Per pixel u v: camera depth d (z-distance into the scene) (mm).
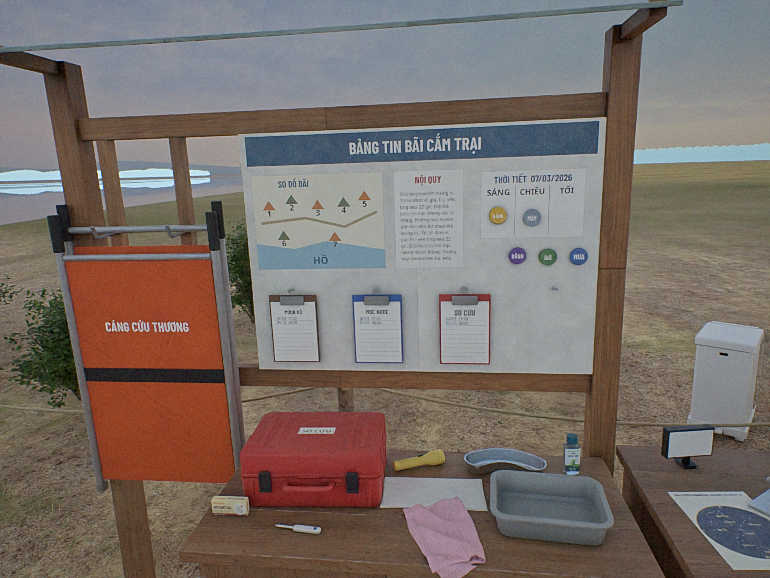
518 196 1655
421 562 1345
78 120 1799
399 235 1729
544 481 1575
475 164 1651
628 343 5201
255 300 1843
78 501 2966
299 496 1572
